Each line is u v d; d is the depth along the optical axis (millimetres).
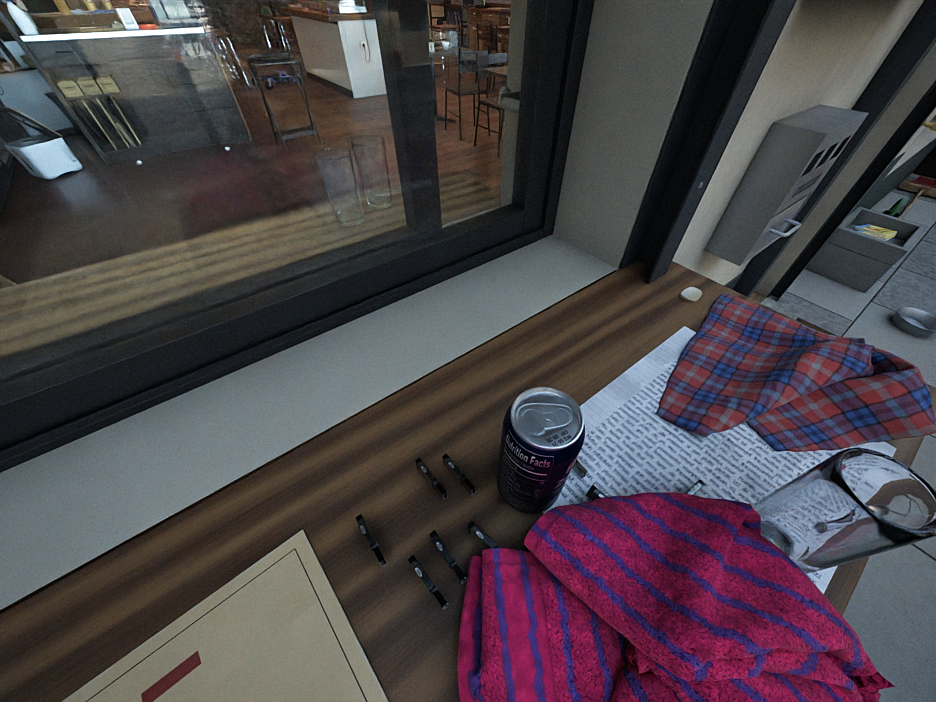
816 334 475
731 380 411
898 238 2255
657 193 506
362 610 268
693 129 454
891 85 821
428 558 292
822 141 591
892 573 1151
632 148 477
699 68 394
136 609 267
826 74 650
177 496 325
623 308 515
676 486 335
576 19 431
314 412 388
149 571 284
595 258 606
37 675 241
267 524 309
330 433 371
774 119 624
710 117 434
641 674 227
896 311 2065
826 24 533
